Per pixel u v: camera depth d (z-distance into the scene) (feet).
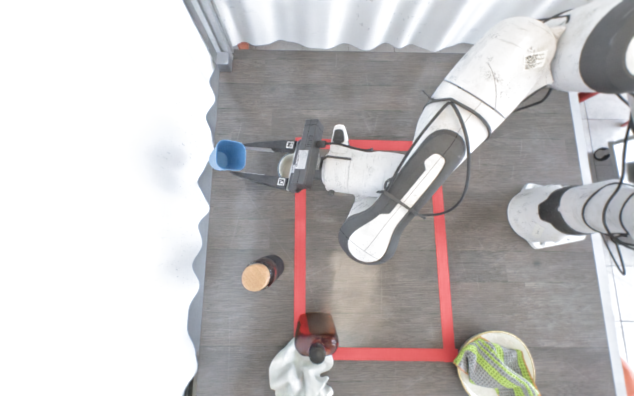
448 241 2.354
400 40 2.562
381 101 2.562
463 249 2.344
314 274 2.292
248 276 1.566
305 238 2.340
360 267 2.307
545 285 2.304
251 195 2.395
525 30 1.043
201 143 2.209
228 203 2.381
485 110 1.159
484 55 1.122
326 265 2.305
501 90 1.114
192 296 2.195
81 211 1.166
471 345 2.016
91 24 1.133
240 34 2.550
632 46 0.860
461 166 2.468
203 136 2.250
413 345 2.211
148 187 1.513
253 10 2.245
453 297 2.277
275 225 2.355
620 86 0.937
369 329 2.226
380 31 2.450
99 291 1.273
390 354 2.196
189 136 2.014
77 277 1.144
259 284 1.560
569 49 1.038
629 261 5.201
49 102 1.013
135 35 1.477
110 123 1.323
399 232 1.323
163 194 1.657
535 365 2.199
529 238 2.318
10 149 0.832
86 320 1.153
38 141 0.921
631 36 0.850
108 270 1.315
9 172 0.850
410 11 2.250
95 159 1.163
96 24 1.160
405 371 2.178
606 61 0.909
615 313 5.039
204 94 2.341
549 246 2.329
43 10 0.934
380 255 1.365
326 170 1.560
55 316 1.034
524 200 2.292
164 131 1.746
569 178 2.464
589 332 2.247
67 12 1.023
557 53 1.096
